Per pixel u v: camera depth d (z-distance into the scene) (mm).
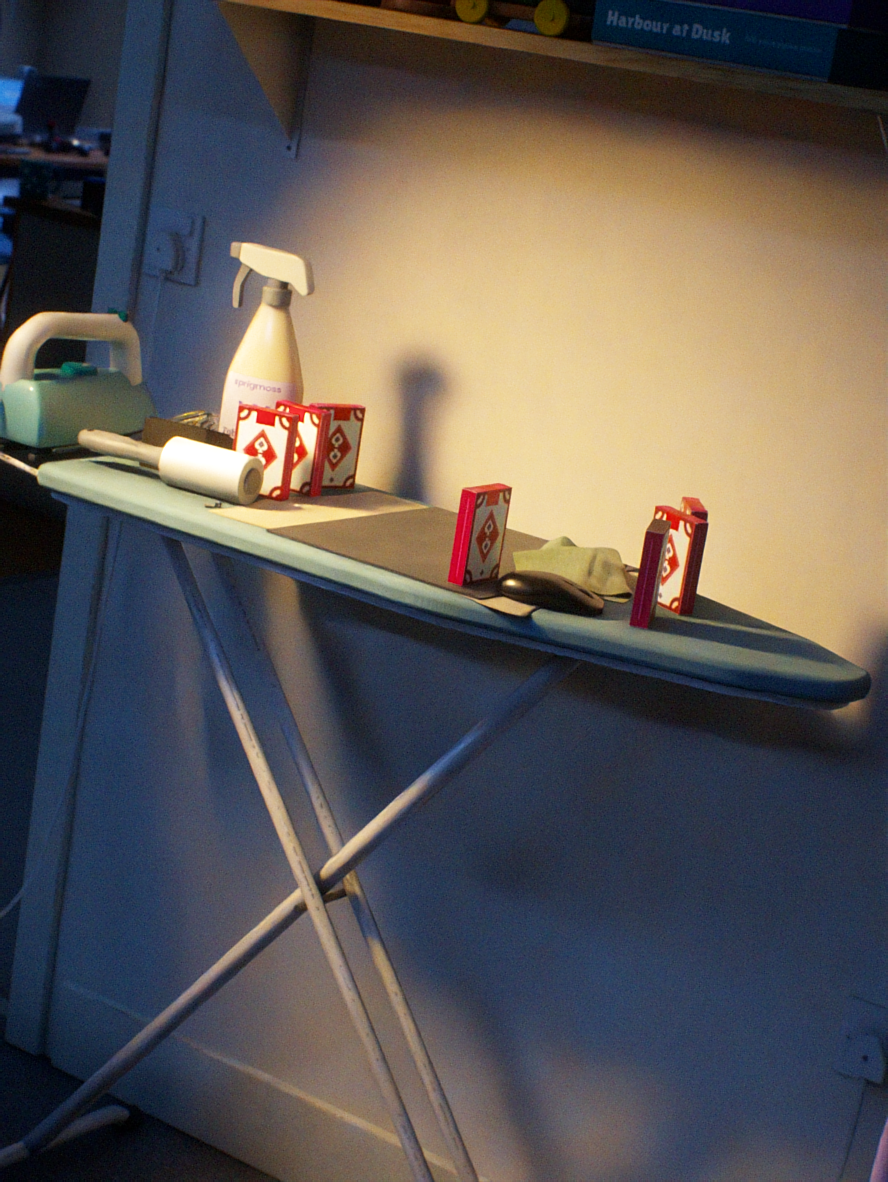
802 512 2562
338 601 2929
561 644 2299
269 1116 3054
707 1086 2701
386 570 2392
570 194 2685
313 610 2953
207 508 2538
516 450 2760
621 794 2727
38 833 3240
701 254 2599
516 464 2762
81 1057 3234
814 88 2255
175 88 2993
